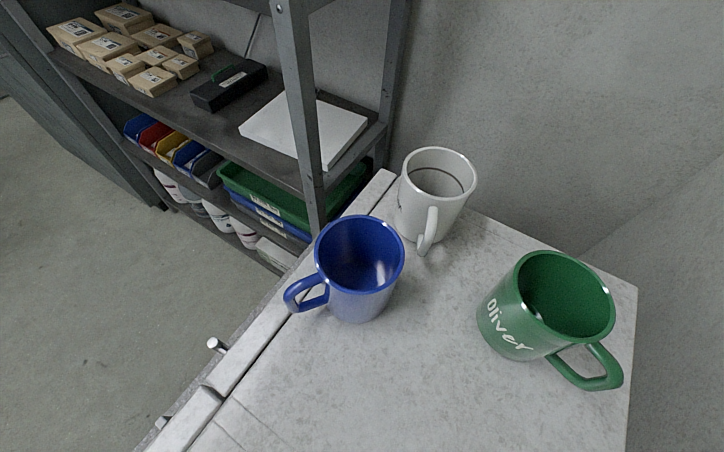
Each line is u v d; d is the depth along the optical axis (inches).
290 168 29.31
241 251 59.95
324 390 11.01
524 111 26.61
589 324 9.91
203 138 31.41
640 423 16.61
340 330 12.26
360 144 31.67
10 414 47.55
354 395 10.95
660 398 16.26
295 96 18.62
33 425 46.84
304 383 11.12
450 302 13.10
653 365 17.73
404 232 14.50
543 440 10.35
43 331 54.84
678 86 20.12
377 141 33.55
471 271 13.99
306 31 16.08
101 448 45.49
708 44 18.13
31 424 46.90
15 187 73.84
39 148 81.87
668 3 17.87
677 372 16.11
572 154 26.94
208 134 31.79
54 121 56.72
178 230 68.21
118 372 51.42
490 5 22.63
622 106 22.53
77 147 63.67
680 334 17.11
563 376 10.70
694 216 20.78
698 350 15.65
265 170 29.05
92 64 38.75
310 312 12.65
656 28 18.83
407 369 11.50
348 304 10.22
